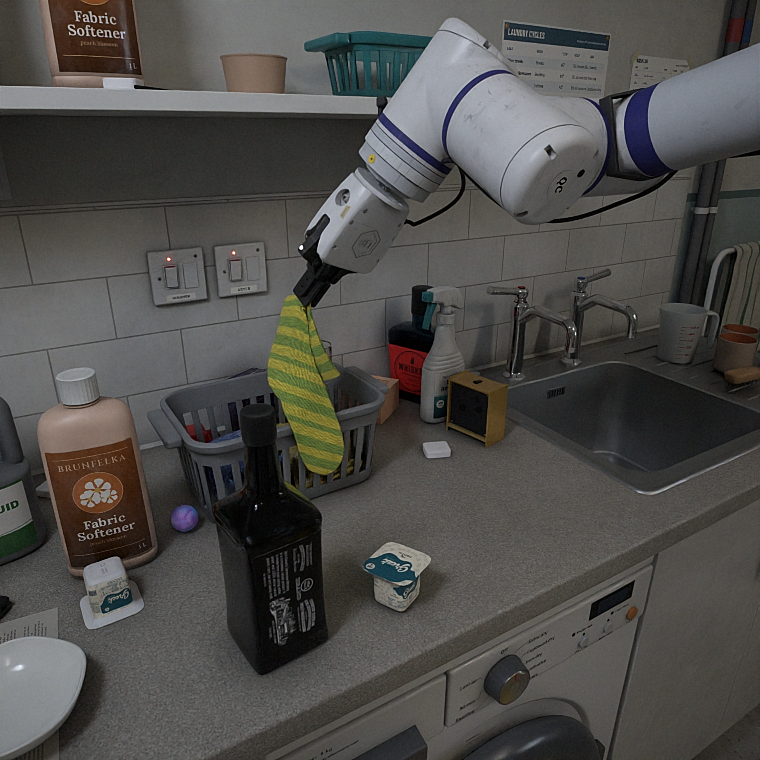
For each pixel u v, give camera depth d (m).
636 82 1.350
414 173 0.640
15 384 0.892
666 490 0.906
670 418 1.335
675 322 1.383
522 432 1.083
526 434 1.076
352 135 1.047
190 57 0.878
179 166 0.919
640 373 1.386
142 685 0.582
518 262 1.333
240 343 1.057
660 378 1.343
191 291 0.972
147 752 0.518
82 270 0.888
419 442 1.047
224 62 0.824
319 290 0.743
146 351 0.976
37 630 0.644
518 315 1.257
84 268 0.889
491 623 0.671
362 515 0.846
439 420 1.111
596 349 1.492
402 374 1.193
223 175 0.957
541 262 1.370
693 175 1.565
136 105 0.656
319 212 0.686
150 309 0.958
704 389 1.262
